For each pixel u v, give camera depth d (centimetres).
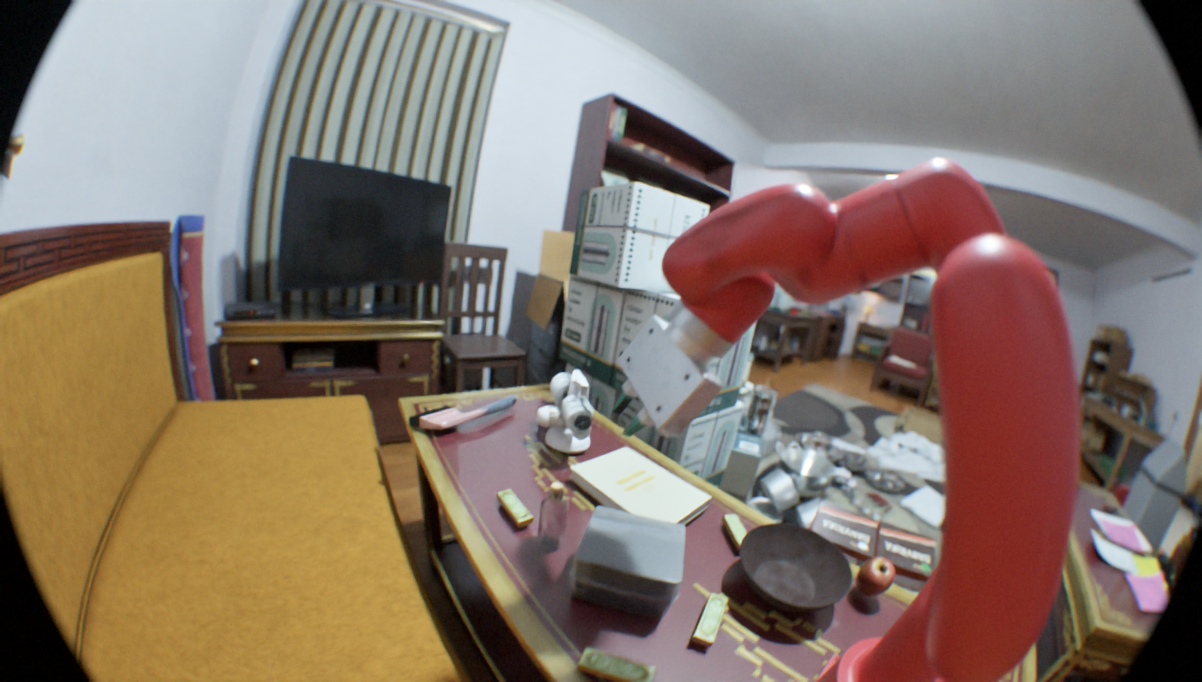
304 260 113.6
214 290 112.0
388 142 165.2
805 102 258.2
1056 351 7.6
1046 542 6.2
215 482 46.9
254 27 78.6
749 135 360.1
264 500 50.5
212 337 110.4
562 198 241.7
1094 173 96.1
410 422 69.0
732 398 105.4
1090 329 241.5
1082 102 59.2
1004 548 7.9
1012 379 9.2
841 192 484.4
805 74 214.5
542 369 189.5
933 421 245.8
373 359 158.2
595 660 28.1
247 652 20.5
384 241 147.1
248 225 128.0
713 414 100.3
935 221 18.3
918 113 197.9
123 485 25.4
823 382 396.7
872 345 600.1
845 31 147.8
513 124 204.7
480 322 227.1
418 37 153.0
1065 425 6.9
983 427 10.2
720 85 272.2
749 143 365.7
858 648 22.6
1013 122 132.0
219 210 105.7
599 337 114.7
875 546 68.8
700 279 30.9
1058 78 63.6
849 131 282.1
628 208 92.6
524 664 60.0
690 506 56.4
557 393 77.5
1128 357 120.3
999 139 162.4
